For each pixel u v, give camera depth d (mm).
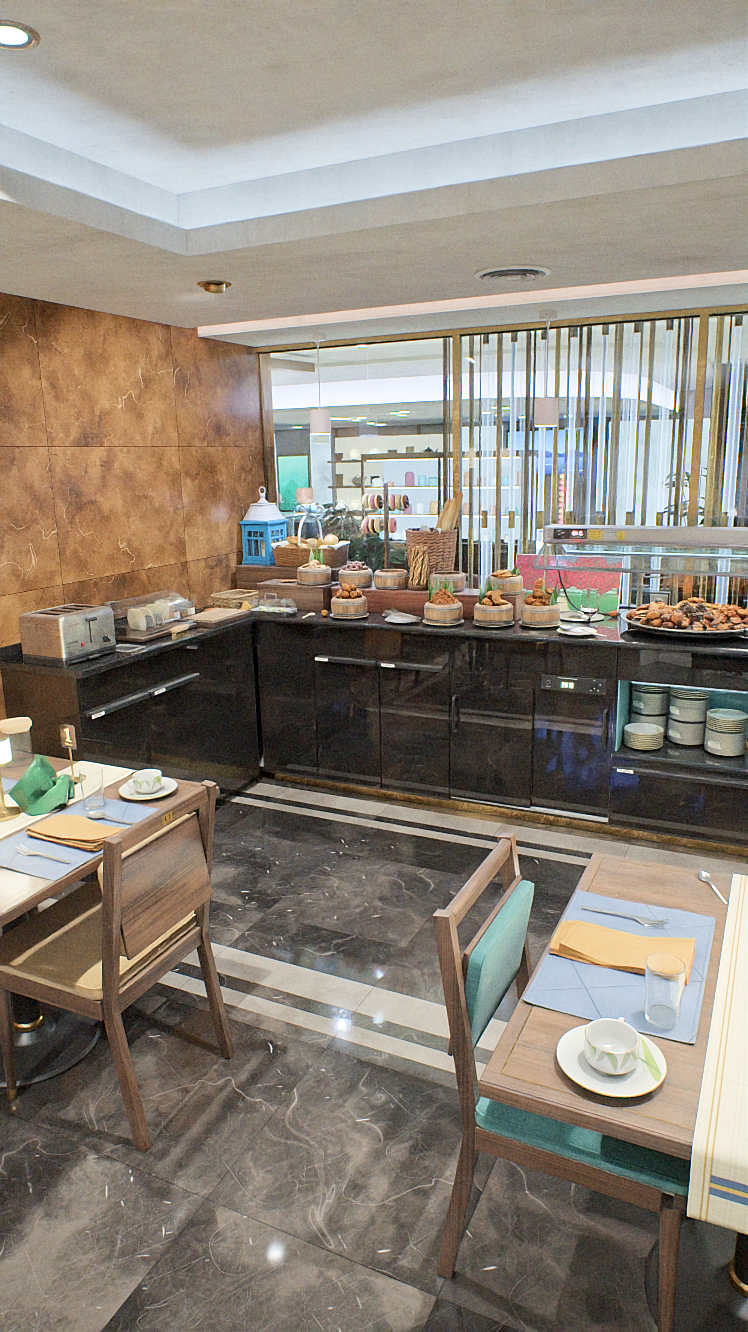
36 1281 1835
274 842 3967
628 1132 1269
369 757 4388
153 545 4360
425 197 2507
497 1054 1427
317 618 4357
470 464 4803
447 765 4201
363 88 2167
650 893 1939
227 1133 2243
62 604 3839
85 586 3957
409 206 2533
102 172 2673
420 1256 1879
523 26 1864
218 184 2897
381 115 2342
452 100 2252
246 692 4485
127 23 1810
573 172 2318
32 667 3462
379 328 4417
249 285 3406
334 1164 2136
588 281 3470
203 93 2172
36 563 3684
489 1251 1887
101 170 2669
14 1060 2356
